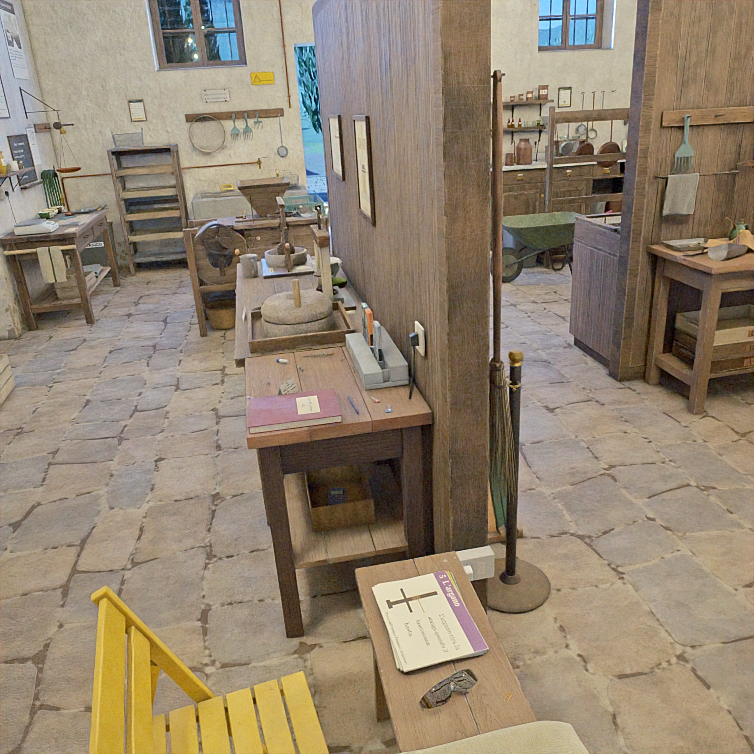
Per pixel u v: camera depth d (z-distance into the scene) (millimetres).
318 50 3633
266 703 1471
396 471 2826
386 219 2346
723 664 2034
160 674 2128
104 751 1009
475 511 1968
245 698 1487
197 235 5069
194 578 2559
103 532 2872
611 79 8244
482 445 1886
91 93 7168
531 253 6771
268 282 3582
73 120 7228
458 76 1504
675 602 2294
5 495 3204
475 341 1760
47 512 3045
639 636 2162
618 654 2099
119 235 7768
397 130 2002
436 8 1466
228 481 3218
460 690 1450
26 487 3266
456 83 1509
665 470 3091
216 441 3623
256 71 7417
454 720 1391
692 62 3419
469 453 1887
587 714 1900
